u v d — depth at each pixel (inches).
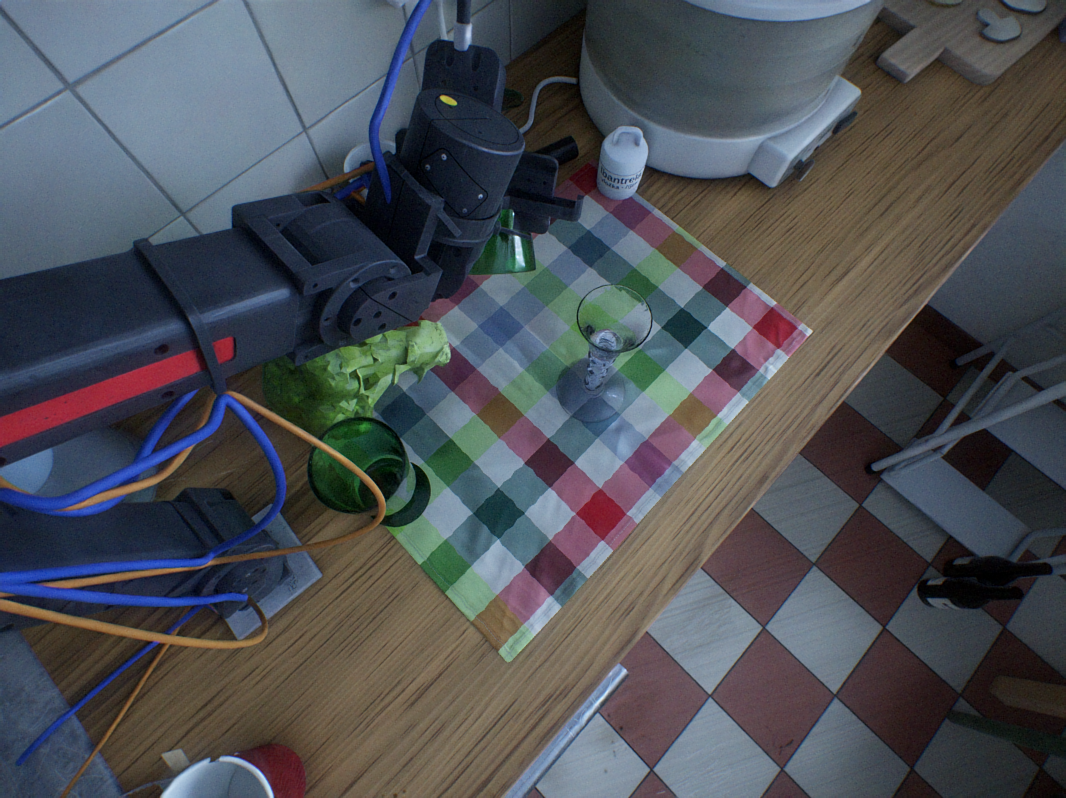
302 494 22.57
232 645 12.96
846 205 27.52
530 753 19.67
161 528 14.50
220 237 10.43
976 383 51.97
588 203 27.34
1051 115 29.57
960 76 30.41
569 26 31.32
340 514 22.32
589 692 20.32
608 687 27.58
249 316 9.92
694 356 24.70
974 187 27.97
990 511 54.66
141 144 19.52
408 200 12.01
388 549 21.90
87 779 19.16
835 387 24.35
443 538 22.00
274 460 12.33
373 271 11.34
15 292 8.29
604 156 25.34
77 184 18.90
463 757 19.61
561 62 30.42
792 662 52.29
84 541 12.19
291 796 17.55
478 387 24.12
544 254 26.36
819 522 56.58
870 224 27.17
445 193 12.01
